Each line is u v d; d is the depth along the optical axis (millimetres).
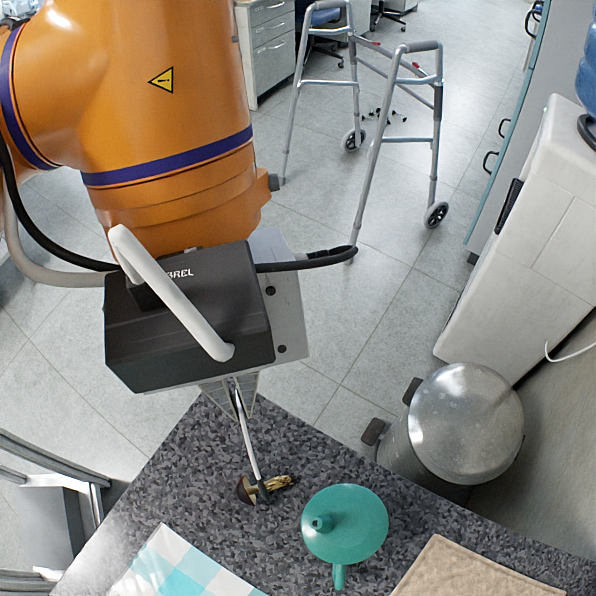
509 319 1074
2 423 1292
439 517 394
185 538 384
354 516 318
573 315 905
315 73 2612
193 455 438
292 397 1398
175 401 1386
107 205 184
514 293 992
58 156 173
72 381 1413
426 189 1948
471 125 2293
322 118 2279
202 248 190
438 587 344
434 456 803
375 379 1430
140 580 349
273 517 401
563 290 875
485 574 346
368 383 1422
